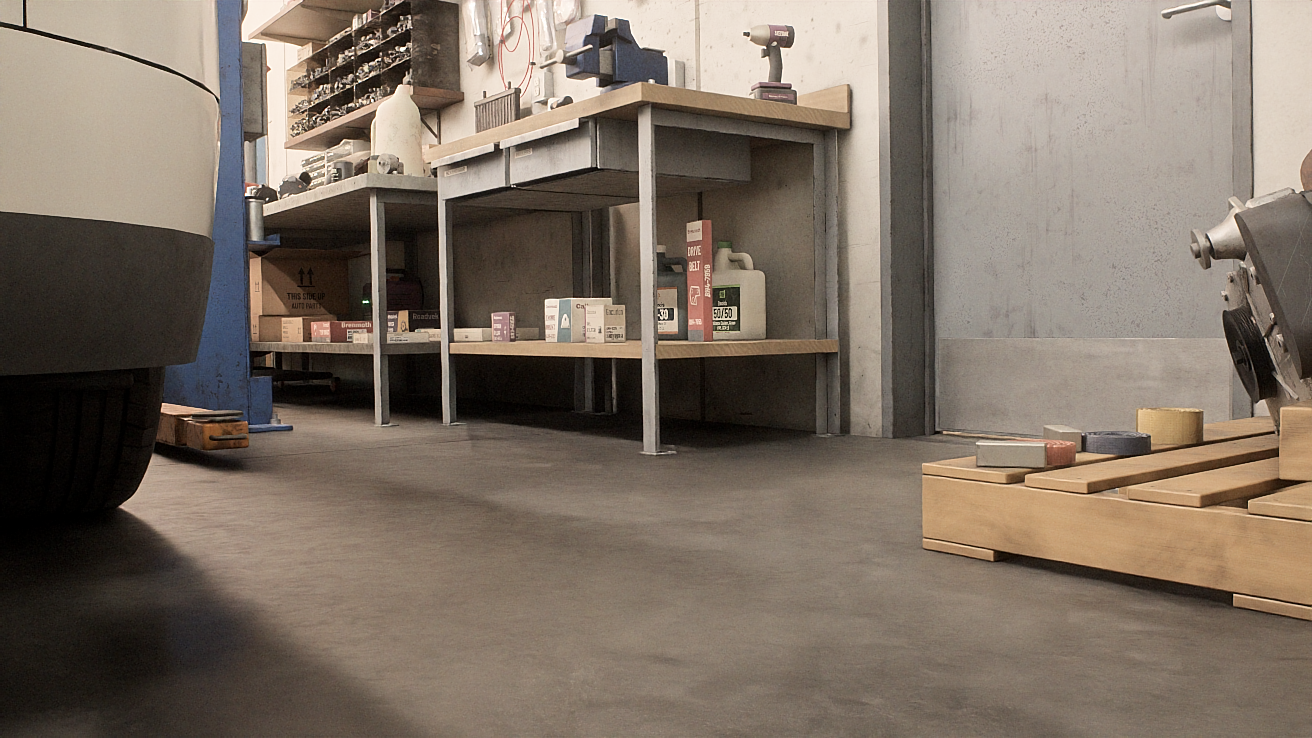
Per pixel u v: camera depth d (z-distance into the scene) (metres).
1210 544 1.212
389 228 5.015
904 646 1.080
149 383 1.724
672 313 3.348
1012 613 1.193
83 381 1.608
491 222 4.755
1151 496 1.267
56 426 1.665
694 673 1.009
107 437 1.721
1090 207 2.673
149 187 1.226
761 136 2.949
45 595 1.331
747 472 2.367
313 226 4.847
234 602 1.292
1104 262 2.649
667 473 2.371
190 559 1.539
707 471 2.393
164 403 3.155
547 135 2.938
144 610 1.257
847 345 3.122
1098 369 2.670
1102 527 1.318
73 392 1.652
